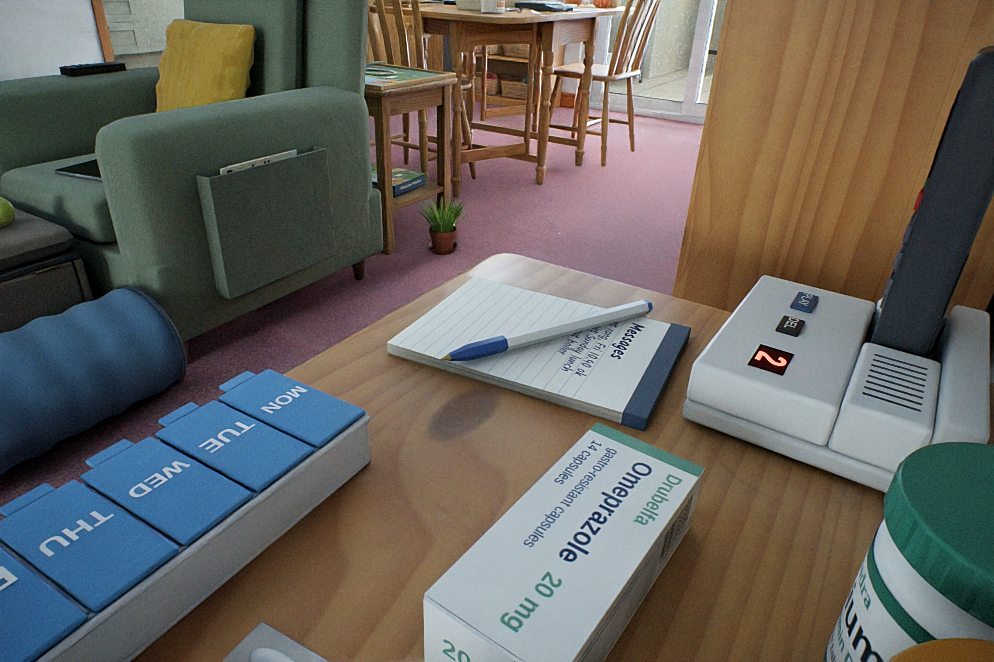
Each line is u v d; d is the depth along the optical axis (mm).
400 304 2010
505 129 3648
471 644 188
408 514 265
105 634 194
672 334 390
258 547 243
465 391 343
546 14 2686
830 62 591
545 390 335
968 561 149
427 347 368
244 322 1870
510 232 2591
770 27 605
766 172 655
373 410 326
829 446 288
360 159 1913
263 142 1608
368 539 253
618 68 3376
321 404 278
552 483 241
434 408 329
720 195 688
